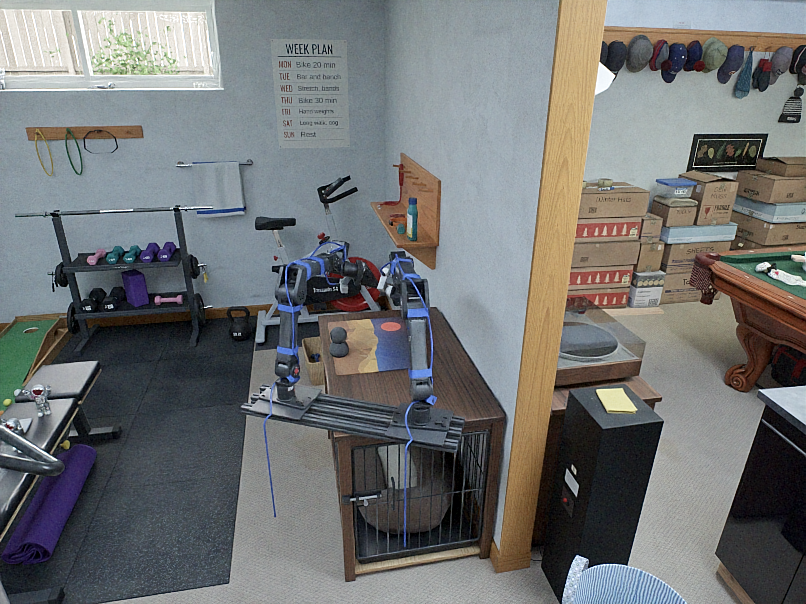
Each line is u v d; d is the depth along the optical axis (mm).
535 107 1494
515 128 1638
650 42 3867
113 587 1997
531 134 1532
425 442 1666
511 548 2043
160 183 3703
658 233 4238
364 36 3598
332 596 1984
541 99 1455
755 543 1839
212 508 2367
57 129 3429
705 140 4410
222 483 2510
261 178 3828
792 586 1690
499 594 1999
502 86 1712
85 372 2573
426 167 2762
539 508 2055
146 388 3240
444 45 2296
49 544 2087
